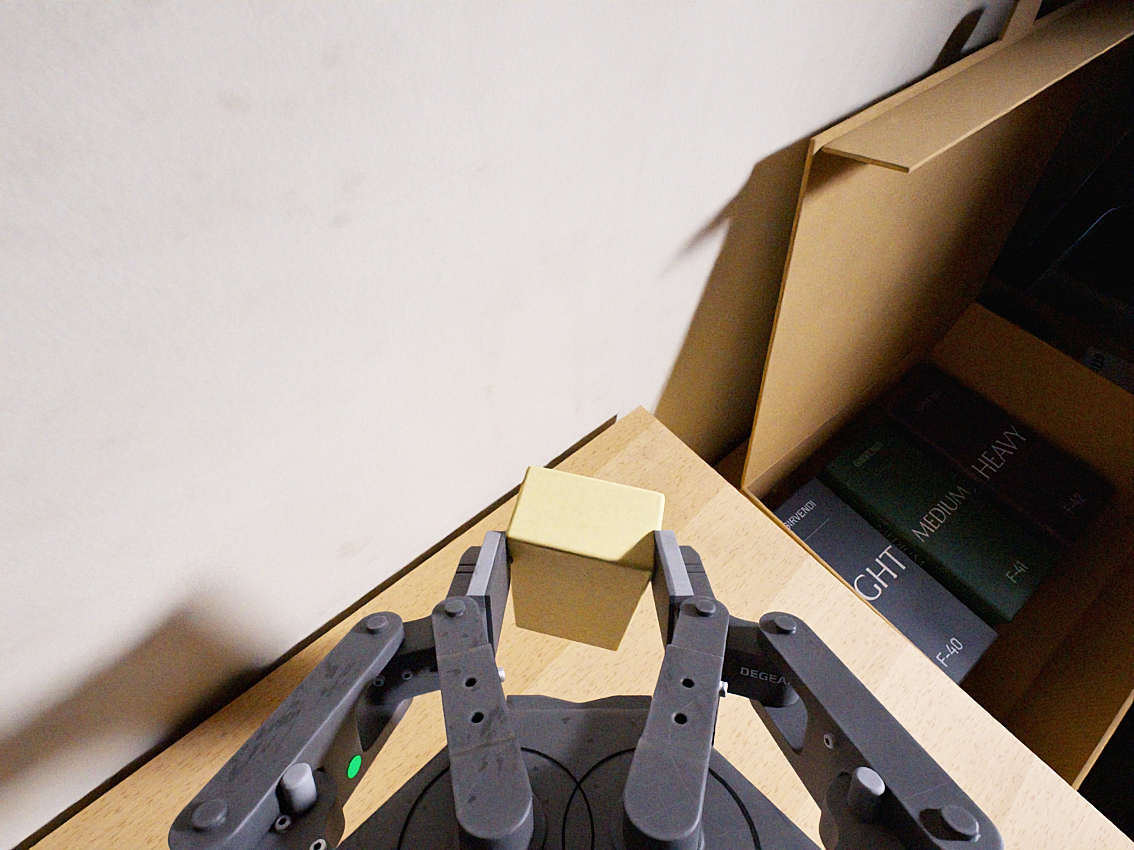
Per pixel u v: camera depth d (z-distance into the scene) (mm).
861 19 280
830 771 107
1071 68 327
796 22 247
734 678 133
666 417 495
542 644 310
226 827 87
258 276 160
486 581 150
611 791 93
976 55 347
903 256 458
